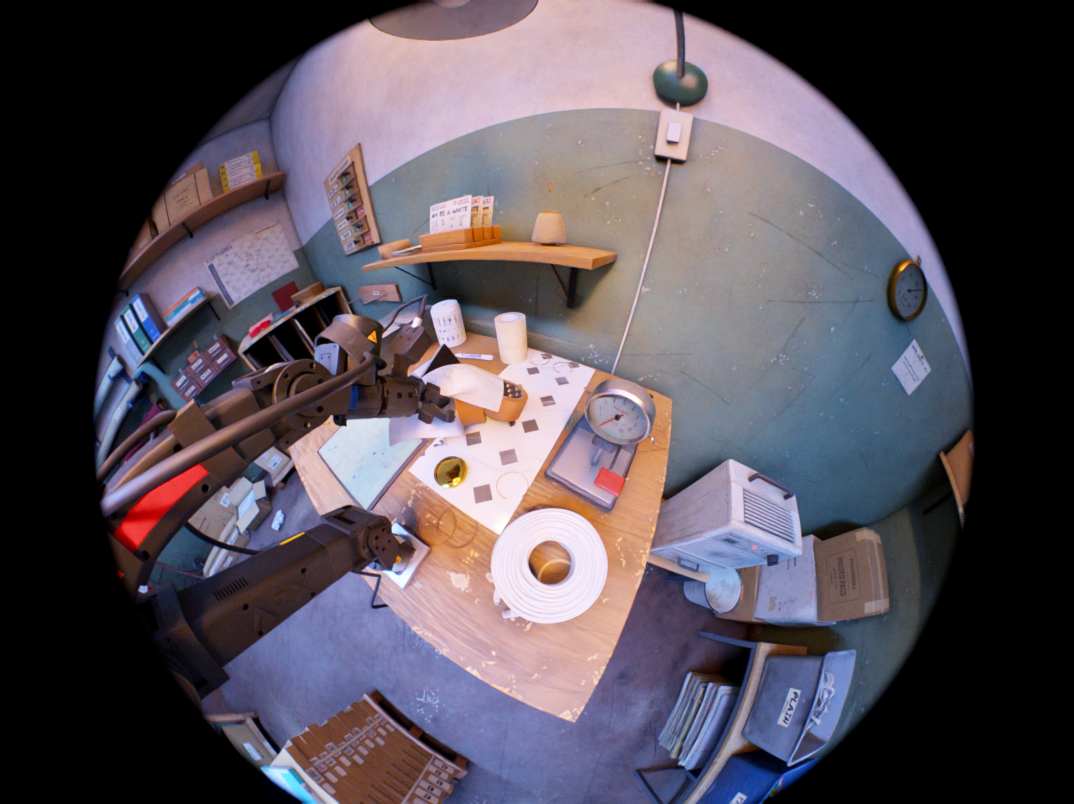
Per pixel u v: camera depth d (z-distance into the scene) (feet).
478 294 2.046
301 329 2.708
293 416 0.335
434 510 1.108
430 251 1.213
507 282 1.793
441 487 1.187
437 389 0.910
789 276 0.611
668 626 2.410
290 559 0.308
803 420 1.067
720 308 1.061
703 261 0.918
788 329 0.814
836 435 0.863
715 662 1.747
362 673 1.613
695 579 2.140
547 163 0.846
